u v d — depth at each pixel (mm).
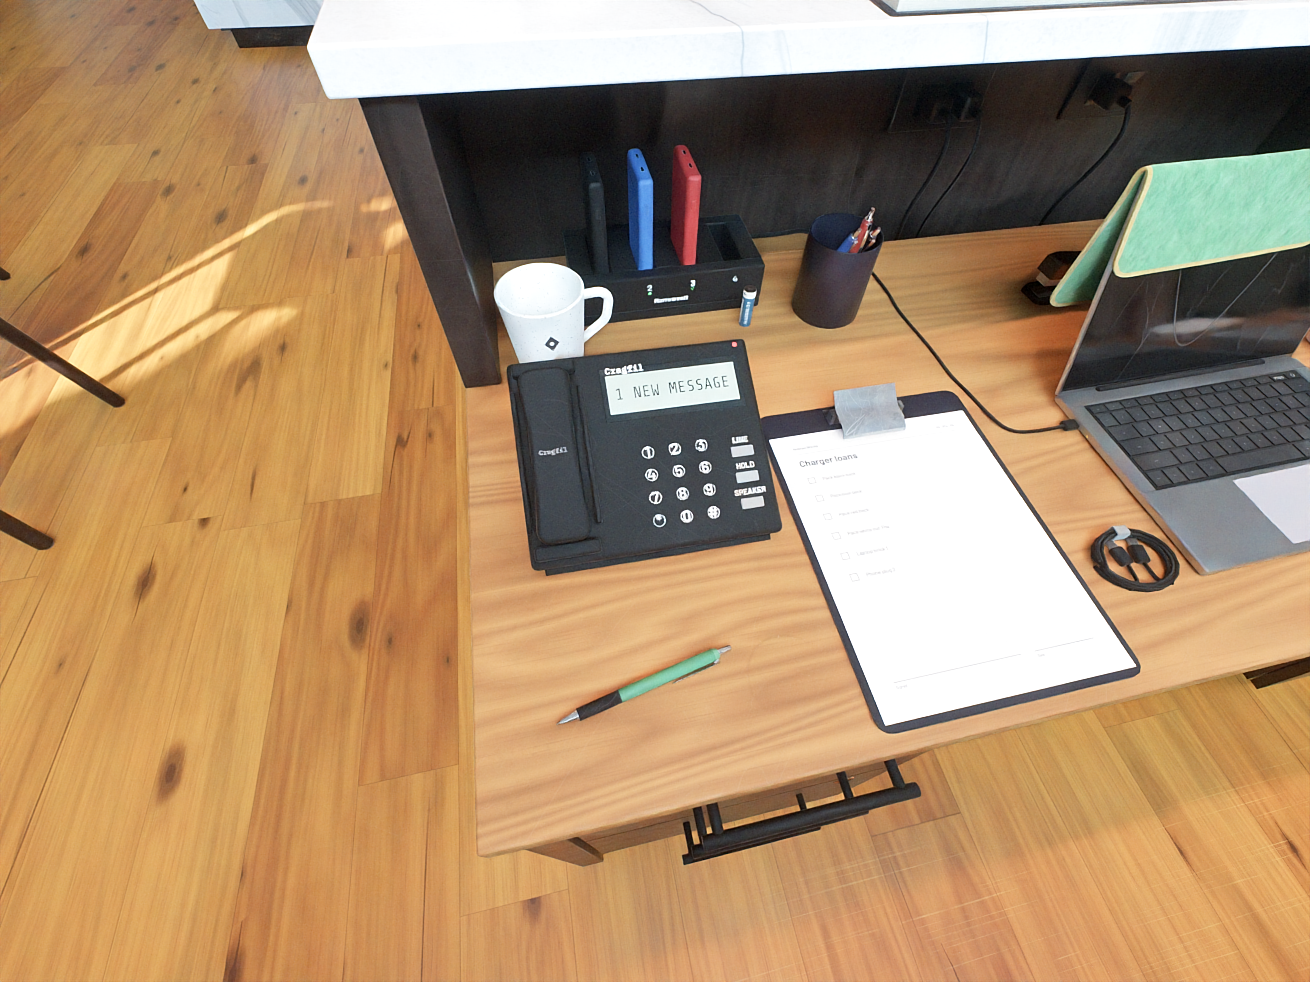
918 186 784
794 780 413
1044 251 793
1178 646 471
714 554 507
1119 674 453
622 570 495
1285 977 931
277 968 900
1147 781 1092
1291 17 461
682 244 640
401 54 360
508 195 678
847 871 996
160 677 1147
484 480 545
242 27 2857
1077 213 881
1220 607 492
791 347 665
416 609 1244
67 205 2082
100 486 1399
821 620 475
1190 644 472
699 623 470
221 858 979
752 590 488
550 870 984
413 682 1156
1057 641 466
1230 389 633
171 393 1579
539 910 952
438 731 1105
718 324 684
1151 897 988
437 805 1034
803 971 917
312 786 1045
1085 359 598
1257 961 942
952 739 425
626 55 386
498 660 448
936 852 1016
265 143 2383
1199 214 522
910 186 782
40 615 1211
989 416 608
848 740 422
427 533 1352
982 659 456
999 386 639
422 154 421
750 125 672
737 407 522
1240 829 1051
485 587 482
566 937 933
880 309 710
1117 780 1092
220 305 1794
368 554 1316
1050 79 703
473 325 549
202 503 1381
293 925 931
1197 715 1166
